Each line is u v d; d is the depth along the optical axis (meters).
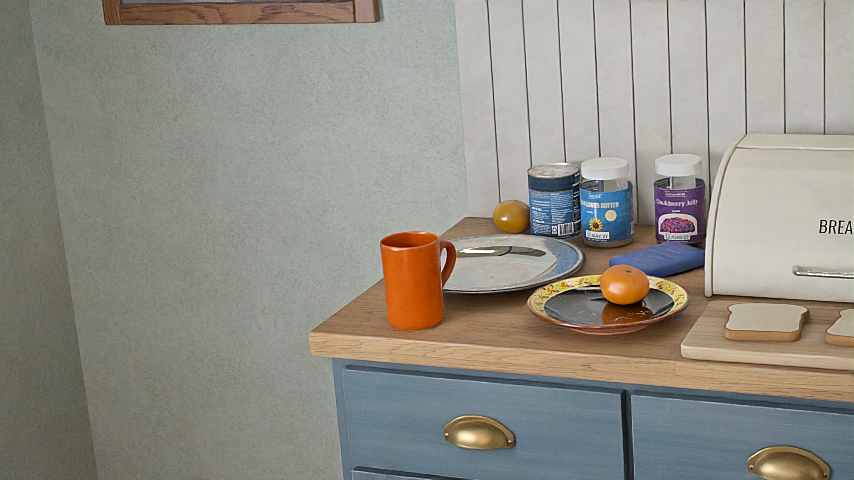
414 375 2.232
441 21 2.693
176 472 3.223
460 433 2.203
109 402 3.239
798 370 1.976
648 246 2.528
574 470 2.172
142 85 2.977
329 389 3.010
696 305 2.238
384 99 2.781
